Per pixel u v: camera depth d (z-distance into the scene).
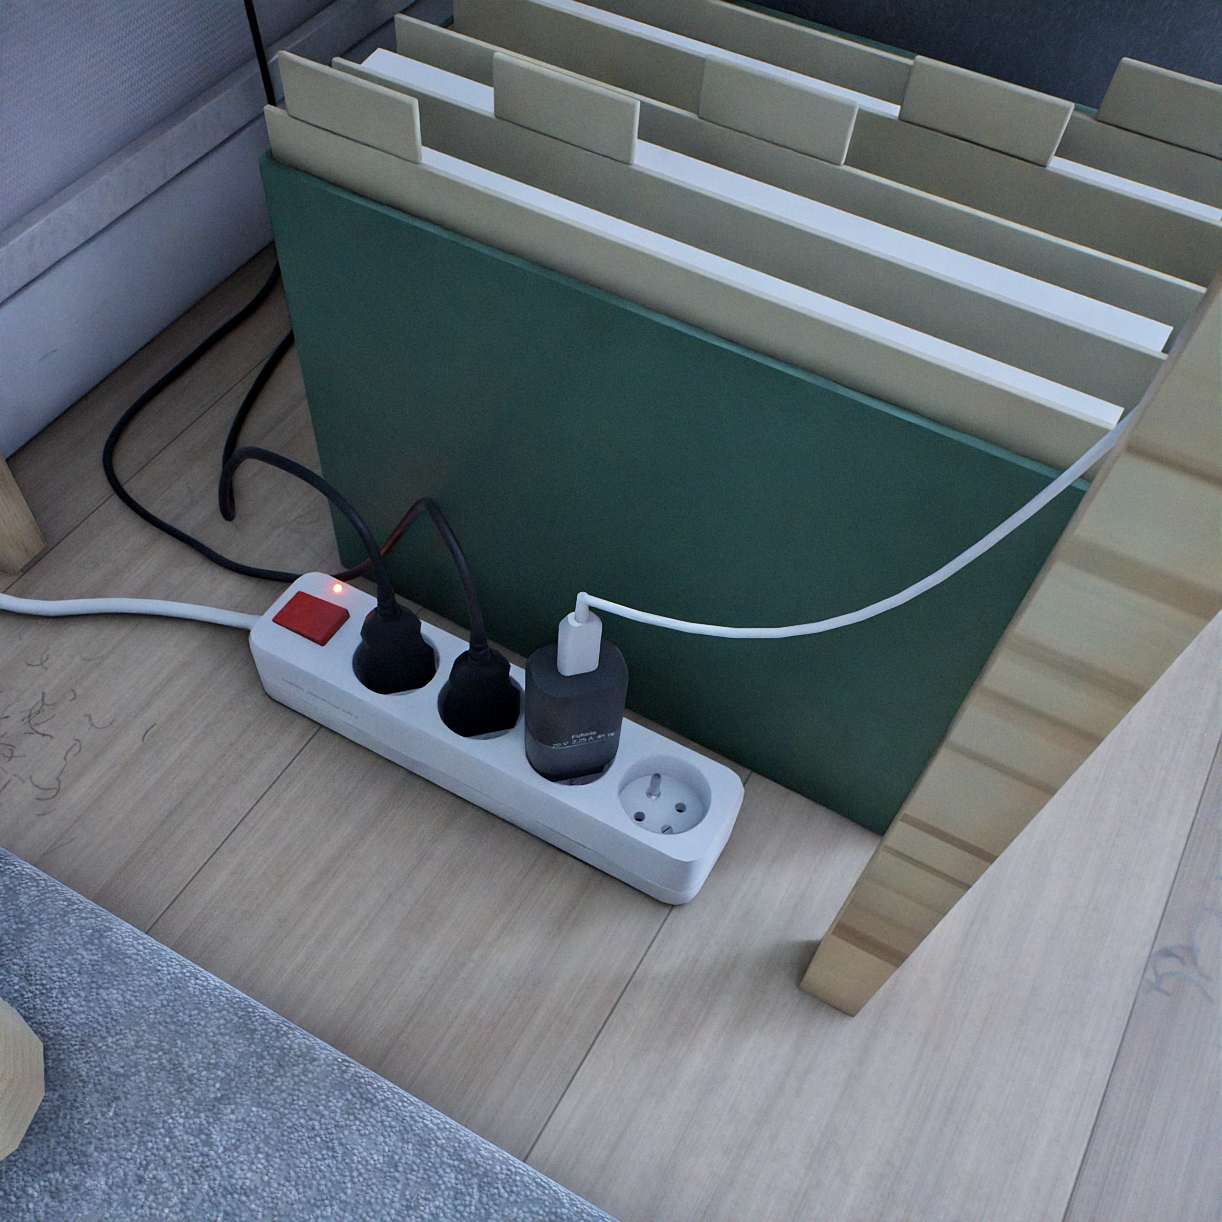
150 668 0.512
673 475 0.378
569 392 0.374
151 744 0.490
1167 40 0.414
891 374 0.311
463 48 0.386
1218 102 0.345
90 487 0.569
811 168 0.353
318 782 0.483
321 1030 0.426
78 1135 0.369
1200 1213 0.400
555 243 0.338
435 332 0.386
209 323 0.638
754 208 0.336
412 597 0.531
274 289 0.656
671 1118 0.412
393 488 0.471
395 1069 0.419
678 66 0.388
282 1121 0.373
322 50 0.637
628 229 0.330
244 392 0.609
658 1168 0.403
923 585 0.324
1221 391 0.178
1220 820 0.485
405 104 0.328
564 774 0.451
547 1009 0.433
